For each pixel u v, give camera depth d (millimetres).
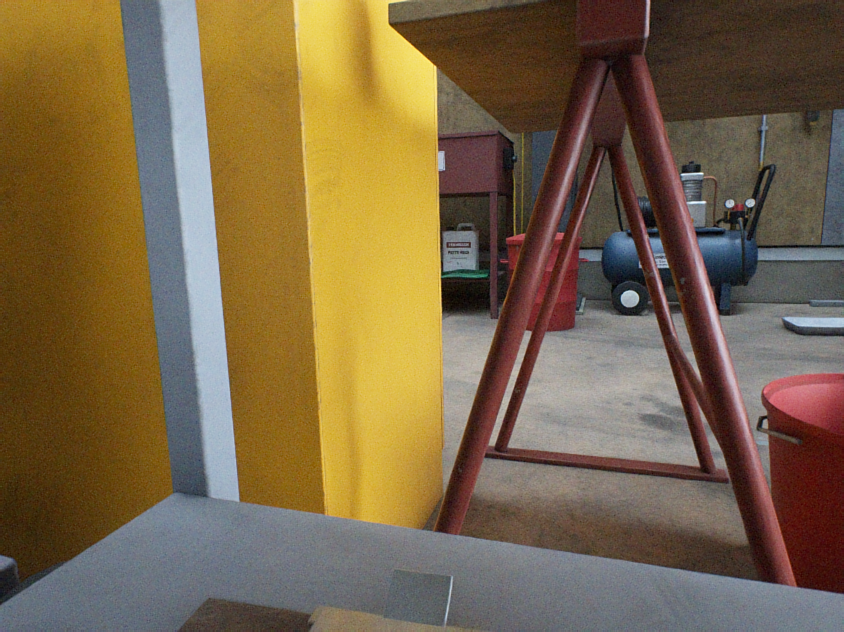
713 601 283
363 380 657
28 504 714
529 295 487
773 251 2938
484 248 3609
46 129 603
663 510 936
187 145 378
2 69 608
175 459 412
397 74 739
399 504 788
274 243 539
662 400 1486
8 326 671
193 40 381
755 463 453
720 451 1160
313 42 526
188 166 379
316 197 539
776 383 745
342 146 590
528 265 480
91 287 620
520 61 584
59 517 700
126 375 626
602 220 3156
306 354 549
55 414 671
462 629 247
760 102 841
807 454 604
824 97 817
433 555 328
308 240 527
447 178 2704
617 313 2813
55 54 583
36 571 731
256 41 510
